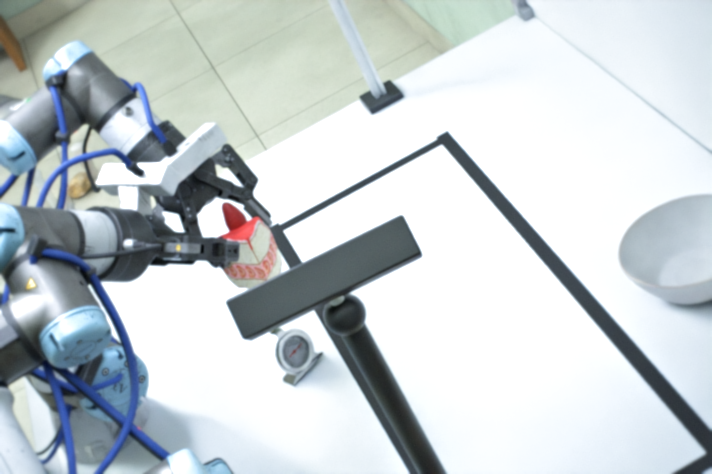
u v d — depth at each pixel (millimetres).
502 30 2171
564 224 1709
